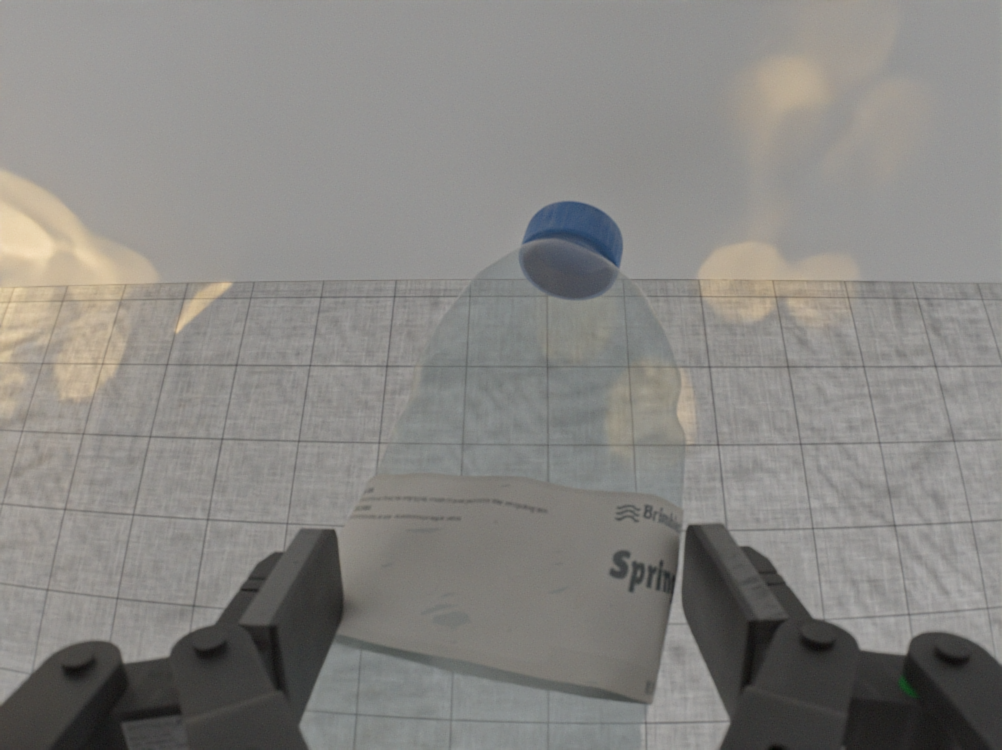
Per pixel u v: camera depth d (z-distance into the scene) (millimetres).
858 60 326
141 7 304
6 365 534
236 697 78
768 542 446
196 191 443
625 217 464
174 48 330
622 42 327
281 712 70
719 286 536
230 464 488
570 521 136
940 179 409
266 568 120
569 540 132
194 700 77
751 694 71
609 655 112
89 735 74
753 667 96
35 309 558
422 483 153
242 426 501
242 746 64
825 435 477
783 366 502
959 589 422
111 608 443
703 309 527
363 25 320
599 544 129
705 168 413
